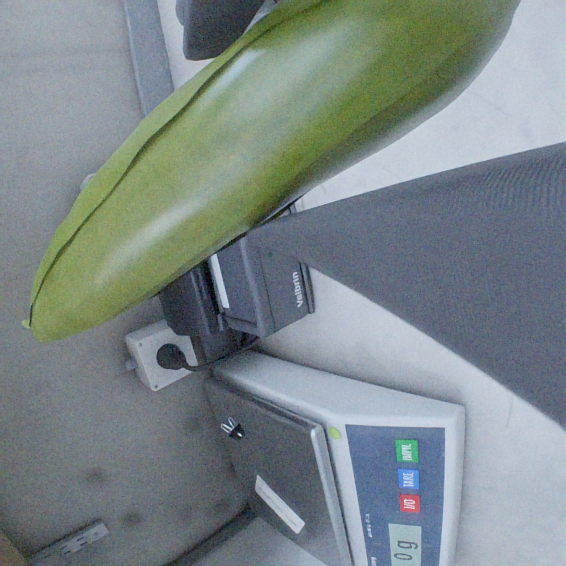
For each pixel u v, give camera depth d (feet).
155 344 1.559
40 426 1.339
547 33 0.565
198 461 1.909
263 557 1.727
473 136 0.793
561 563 0.853
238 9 0.168
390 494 1.126
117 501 1.567
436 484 1.034
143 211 0.210
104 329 1.562
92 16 1.387
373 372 1.313
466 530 1.172
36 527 1.264
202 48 0.200
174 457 1.805
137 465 1.656
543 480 0.881
